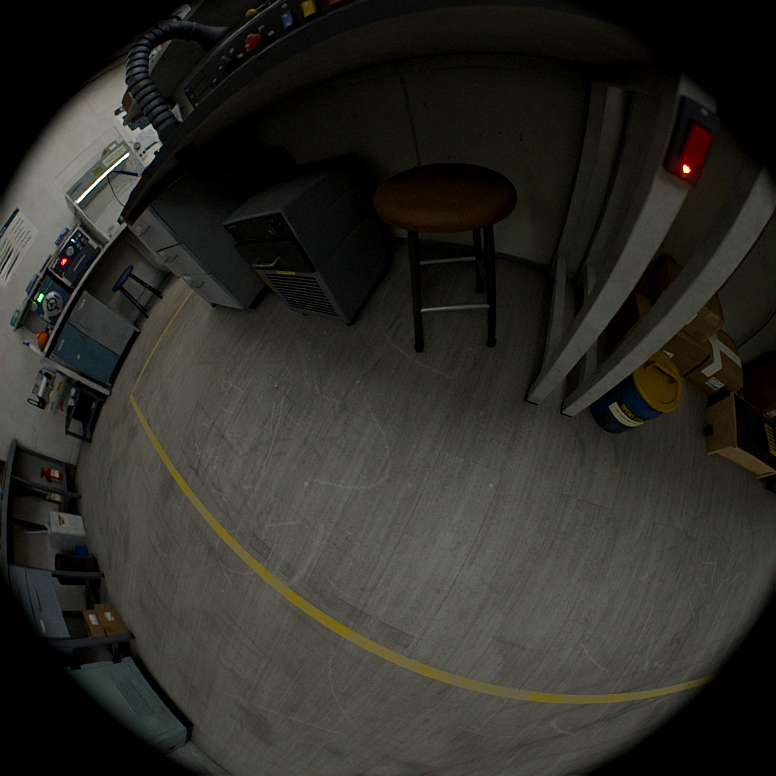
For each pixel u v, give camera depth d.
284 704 0.359
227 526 0.684
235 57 0.099
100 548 0.756
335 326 0.907
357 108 0.490
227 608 0.553
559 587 0.428
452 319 0.808
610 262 0.221
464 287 0.853
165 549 0.684
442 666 0.398
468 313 0.805
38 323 0.677
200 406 0.928
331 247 0.617
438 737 0.253
